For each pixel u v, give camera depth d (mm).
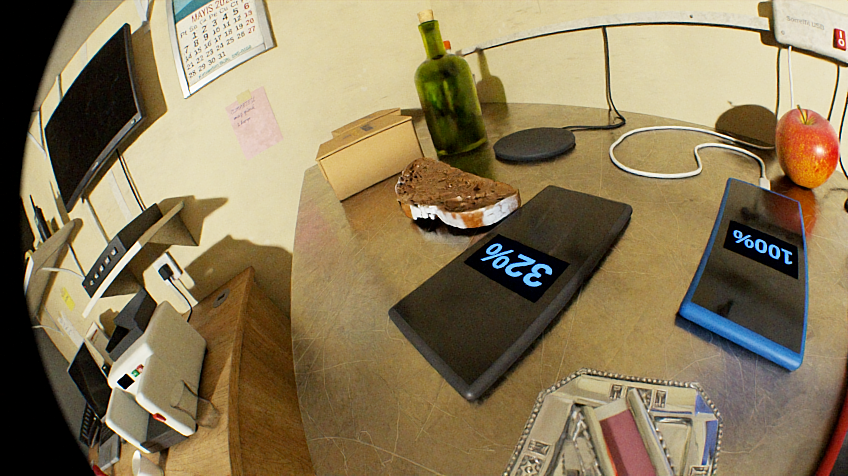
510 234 166
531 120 416
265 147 522
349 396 100
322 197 351
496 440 77
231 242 527
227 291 487
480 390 91
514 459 66
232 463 140
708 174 183
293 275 197
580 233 151
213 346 326
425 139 466
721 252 108
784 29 105
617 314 111
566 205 178
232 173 484
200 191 433
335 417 90
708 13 179
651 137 269
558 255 141
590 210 167
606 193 195
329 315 149
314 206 329
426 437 82
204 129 394
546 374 97
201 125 385
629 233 153
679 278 115
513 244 157
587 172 229
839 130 99
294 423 362
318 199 349
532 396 90
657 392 71
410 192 245
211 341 339
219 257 510
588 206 171
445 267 154
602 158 247
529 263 141
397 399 98
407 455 75
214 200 467
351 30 537
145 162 286
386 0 548
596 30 336
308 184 447
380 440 81
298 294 173
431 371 108
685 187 176
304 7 434
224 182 475
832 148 83
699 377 73
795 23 89
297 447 310
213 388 240
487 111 557
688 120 298
